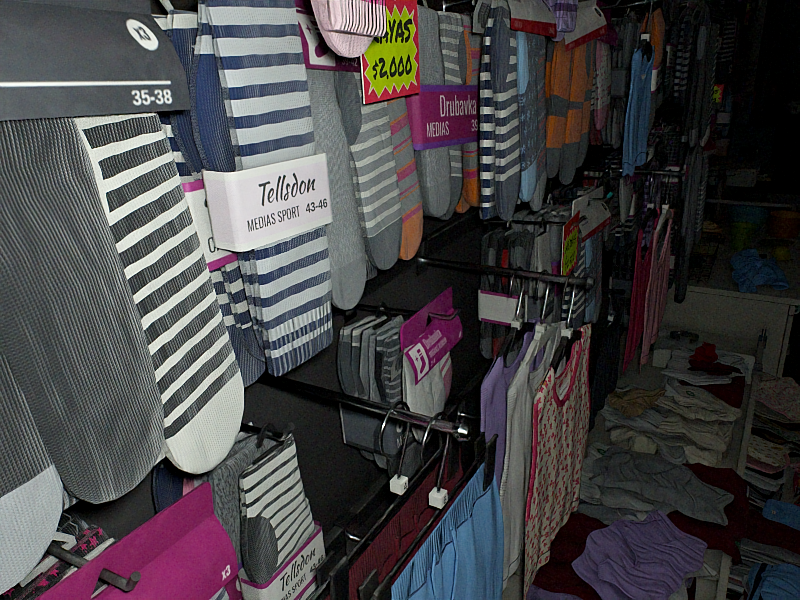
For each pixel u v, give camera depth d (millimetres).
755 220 3081
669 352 2330
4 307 266
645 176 1817
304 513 587
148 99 311
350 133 573
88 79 282
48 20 276
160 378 349
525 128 739
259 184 408
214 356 386
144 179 328
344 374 784
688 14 1686
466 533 646
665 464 1678
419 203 715
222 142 398
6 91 252
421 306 1054
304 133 437
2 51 253
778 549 1674
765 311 2502
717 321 2605
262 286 433
